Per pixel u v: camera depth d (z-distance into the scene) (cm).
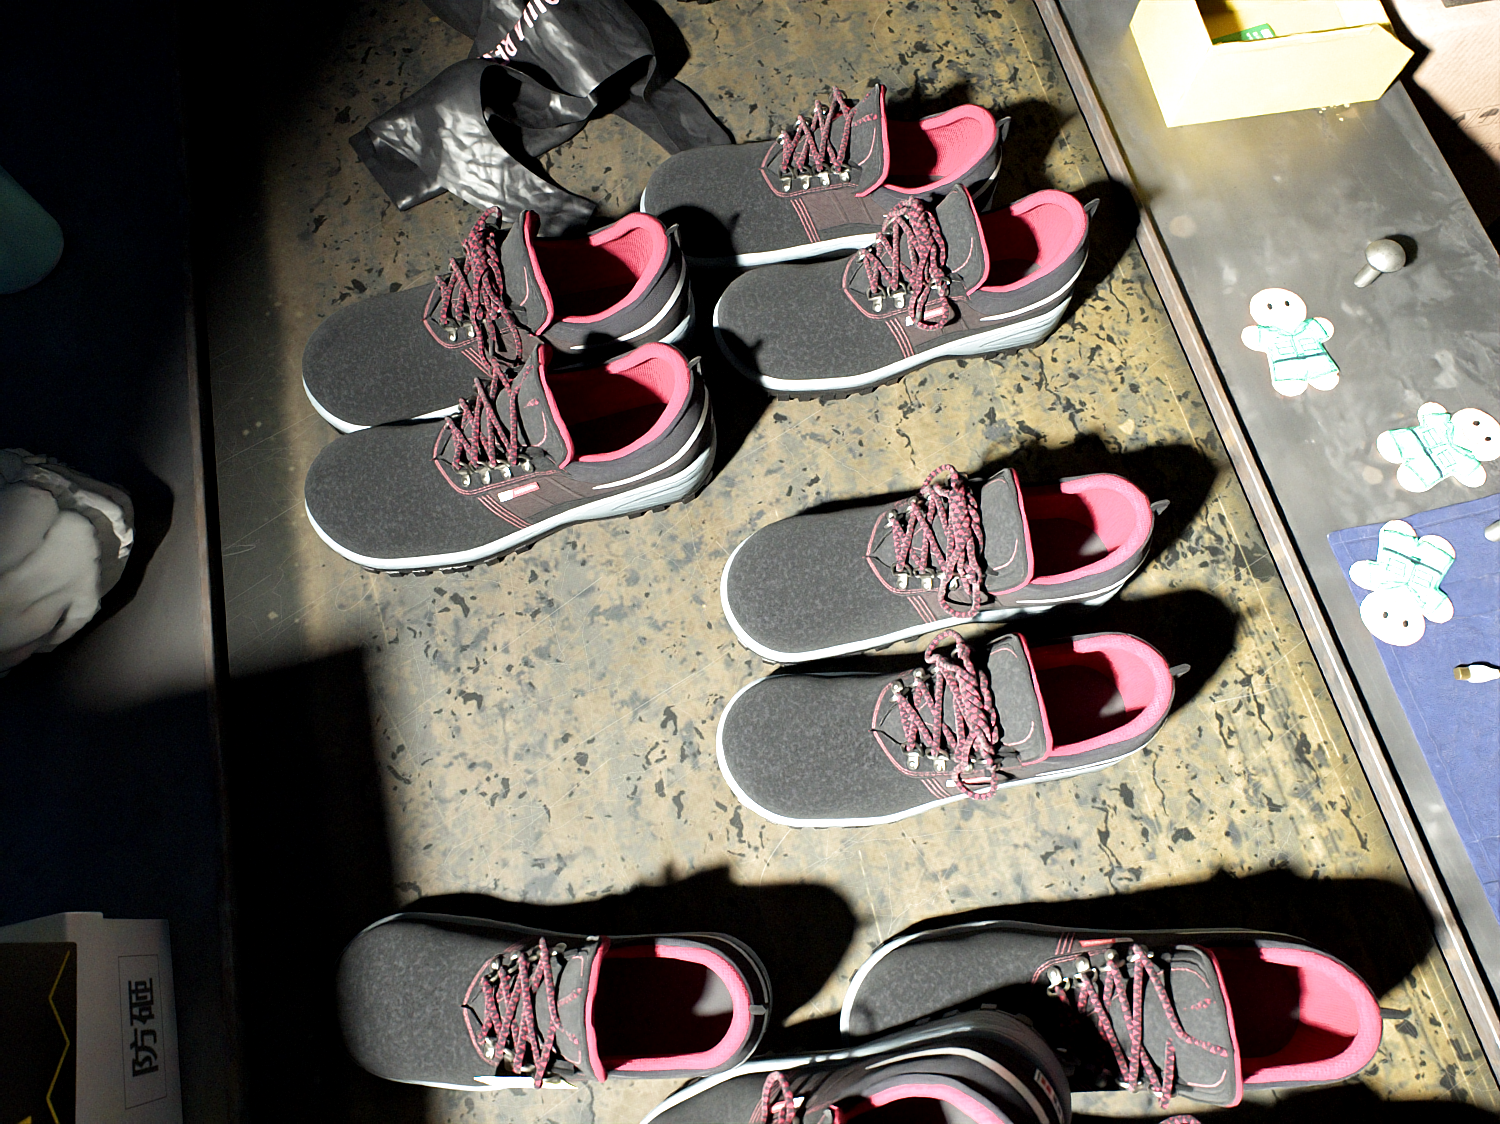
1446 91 102.9
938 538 66.8
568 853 71.5
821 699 67.5
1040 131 91.7
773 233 82.4
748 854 71.3
